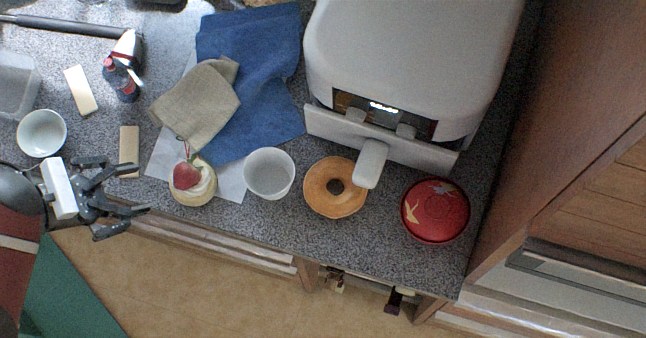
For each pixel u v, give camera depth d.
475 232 1.513
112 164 1.448
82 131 1.570
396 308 2.034
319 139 1.556
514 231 1.078
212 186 1.505
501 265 1.530
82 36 1.611
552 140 1.000
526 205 1.046
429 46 1.251
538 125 1.170
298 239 1.517
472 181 1.533
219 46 1.570
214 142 1.535
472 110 1.241
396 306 2.035
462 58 1.246
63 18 1.620
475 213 1.520
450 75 1.241
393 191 1.532
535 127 1.196
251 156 1.471
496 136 1.550
